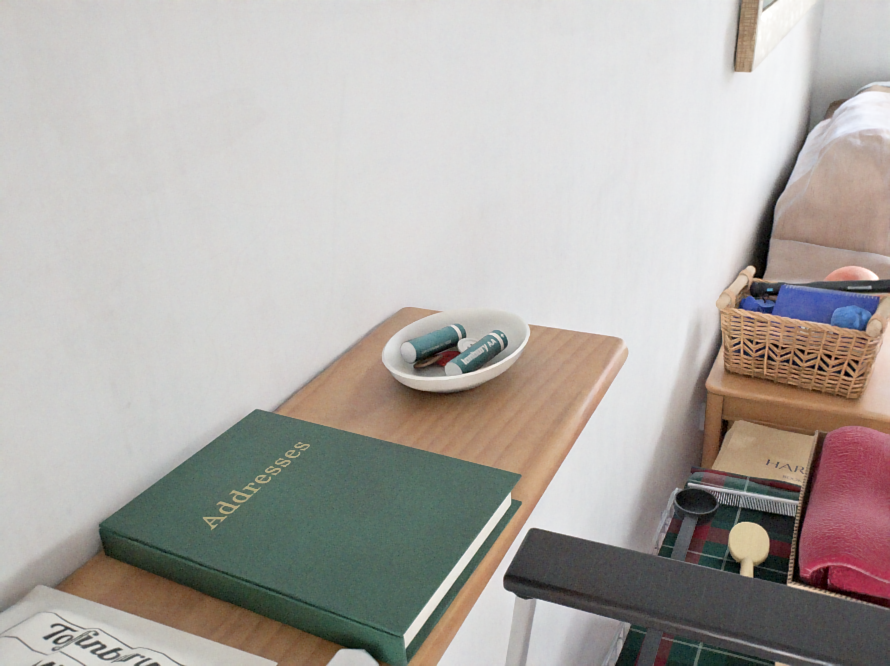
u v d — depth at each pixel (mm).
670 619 531
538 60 848
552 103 902
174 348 445
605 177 1123
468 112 721
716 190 1959
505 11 760
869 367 1872
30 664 316
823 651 501
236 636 356
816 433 1388
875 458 1239
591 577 567
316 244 547
